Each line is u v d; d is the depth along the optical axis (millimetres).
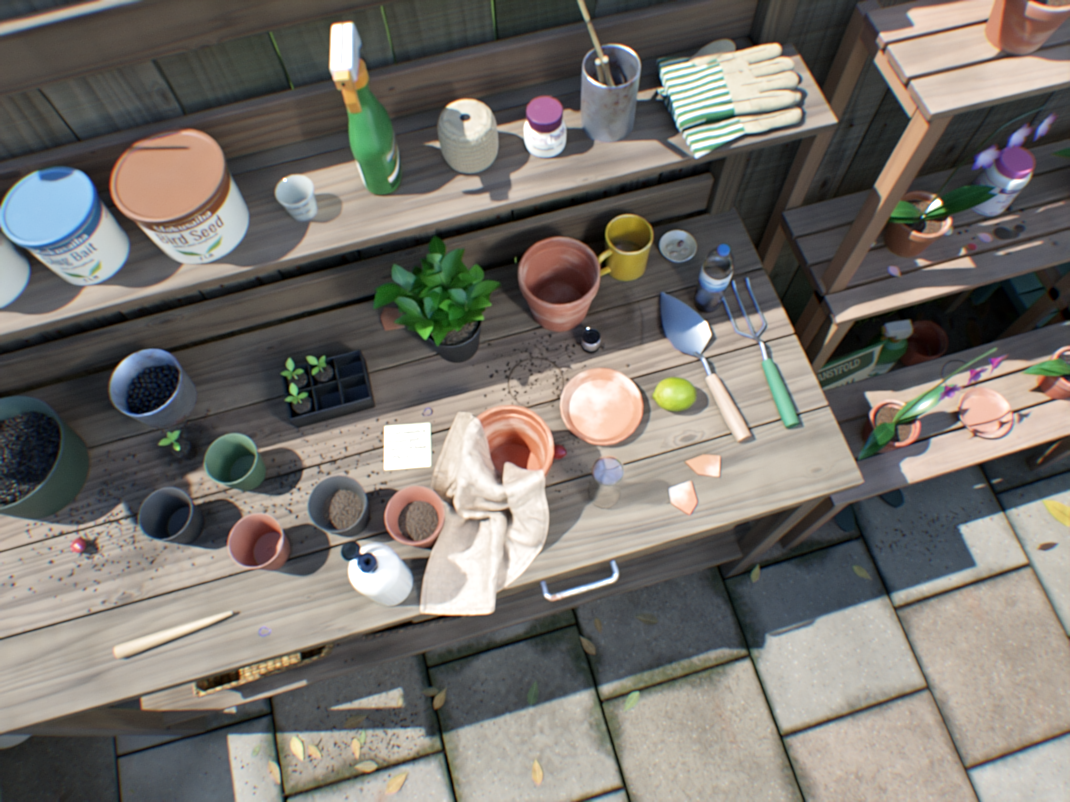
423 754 1929
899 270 1496
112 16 822
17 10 836
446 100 1079
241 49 964
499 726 1947
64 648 1198
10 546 1265
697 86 1052
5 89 860
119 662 1188
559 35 1033
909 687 1955
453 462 1299
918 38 1107
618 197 1398
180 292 996
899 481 1698
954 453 1719
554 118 998
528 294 1290
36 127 976
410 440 1319
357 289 1405
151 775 1920
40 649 1198
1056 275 1913
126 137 984
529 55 1048
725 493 1269
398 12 980
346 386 1348
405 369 1373
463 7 1001
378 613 1208
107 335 1318
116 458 1322
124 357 1388
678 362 1364
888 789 1864
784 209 1566
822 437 1302
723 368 1357
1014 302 2206
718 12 1071
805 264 1518
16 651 1198
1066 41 1091
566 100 1089
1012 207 1547
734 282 1412
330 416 1327
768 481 1275
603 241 1468
